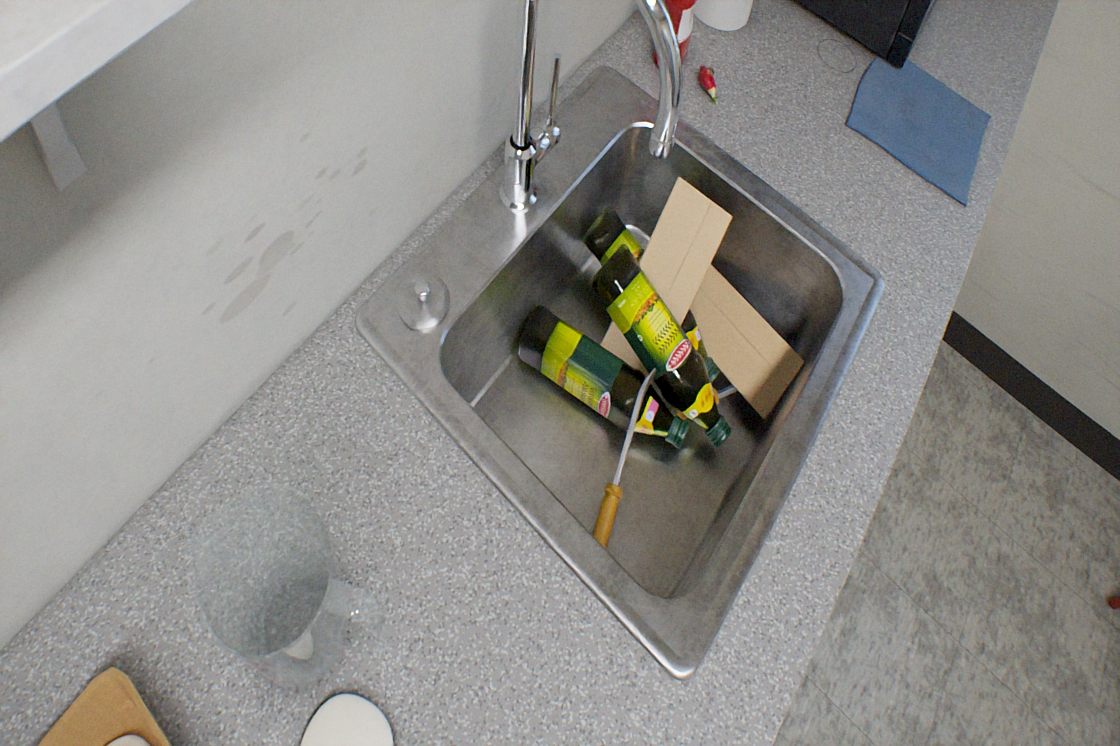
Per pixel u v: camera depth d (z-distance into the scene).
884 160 1.006
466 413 0.788
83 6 0.260
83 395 0.603
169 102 0.548
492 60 0.905
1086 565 1.557
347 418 0.785
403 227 0.915
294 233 0.747
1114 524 1.610
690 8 1.021
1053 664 1.442
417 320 0.843
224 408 0.780
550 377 0.989
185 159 0.587
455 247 0.910
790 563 0.698
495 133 0.997
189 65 0.548
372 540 0.713
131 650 0.646
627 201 1.122
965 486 1.671
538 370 1.014
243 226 0.680
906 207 0.957
